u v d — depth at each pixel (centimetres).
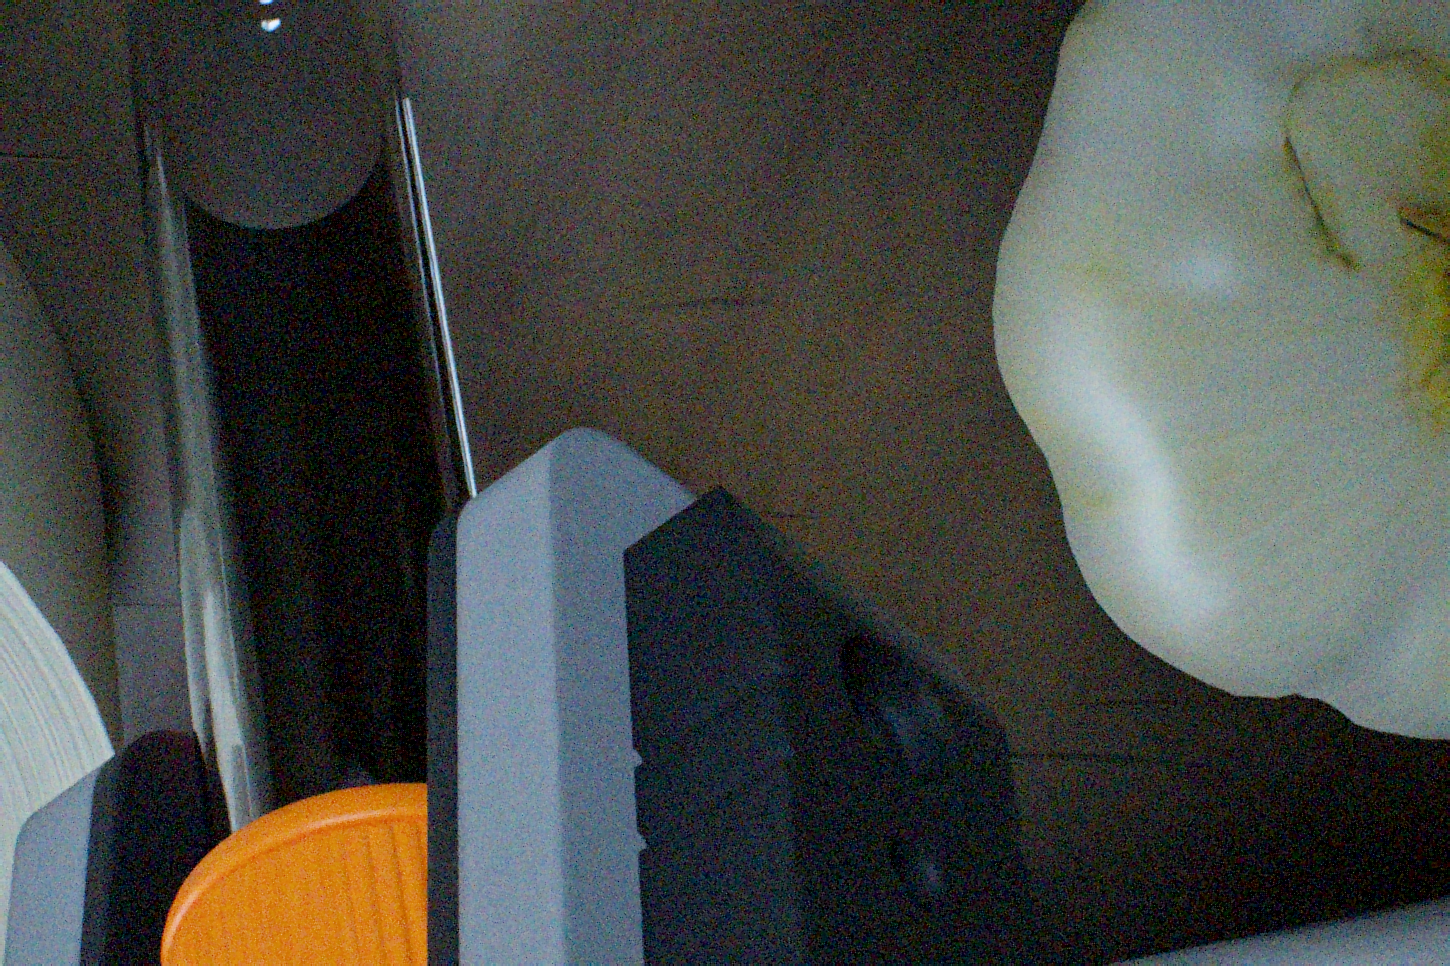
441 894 13.5
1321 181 17.8
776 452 22.7
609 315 21.6
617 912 13.2
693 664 13.9
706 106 20.5
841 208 21.3
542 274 21.3
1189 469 18.1
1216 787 26.1
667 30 20.1
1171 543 18.3
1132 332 17.8
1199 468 18.1
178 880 15.5
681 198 21.0
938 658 15.0
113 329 21.0
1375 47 17.8
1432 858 27.2
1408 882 27.4
